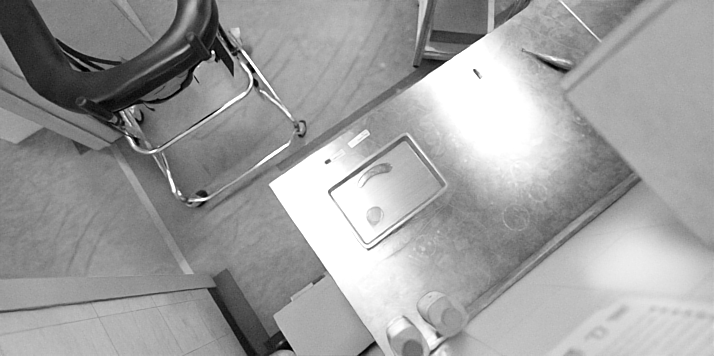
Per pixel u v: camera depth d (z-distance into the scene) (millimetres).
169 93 1351
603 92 513
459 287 1050
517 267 1048
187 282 1640
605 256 749
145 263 1949
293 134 1924
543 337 623
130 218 2005
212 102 2163
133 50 2063
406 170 1129
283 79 2196
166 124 2132
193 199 1845
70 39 1795
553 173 1126
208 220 2001
